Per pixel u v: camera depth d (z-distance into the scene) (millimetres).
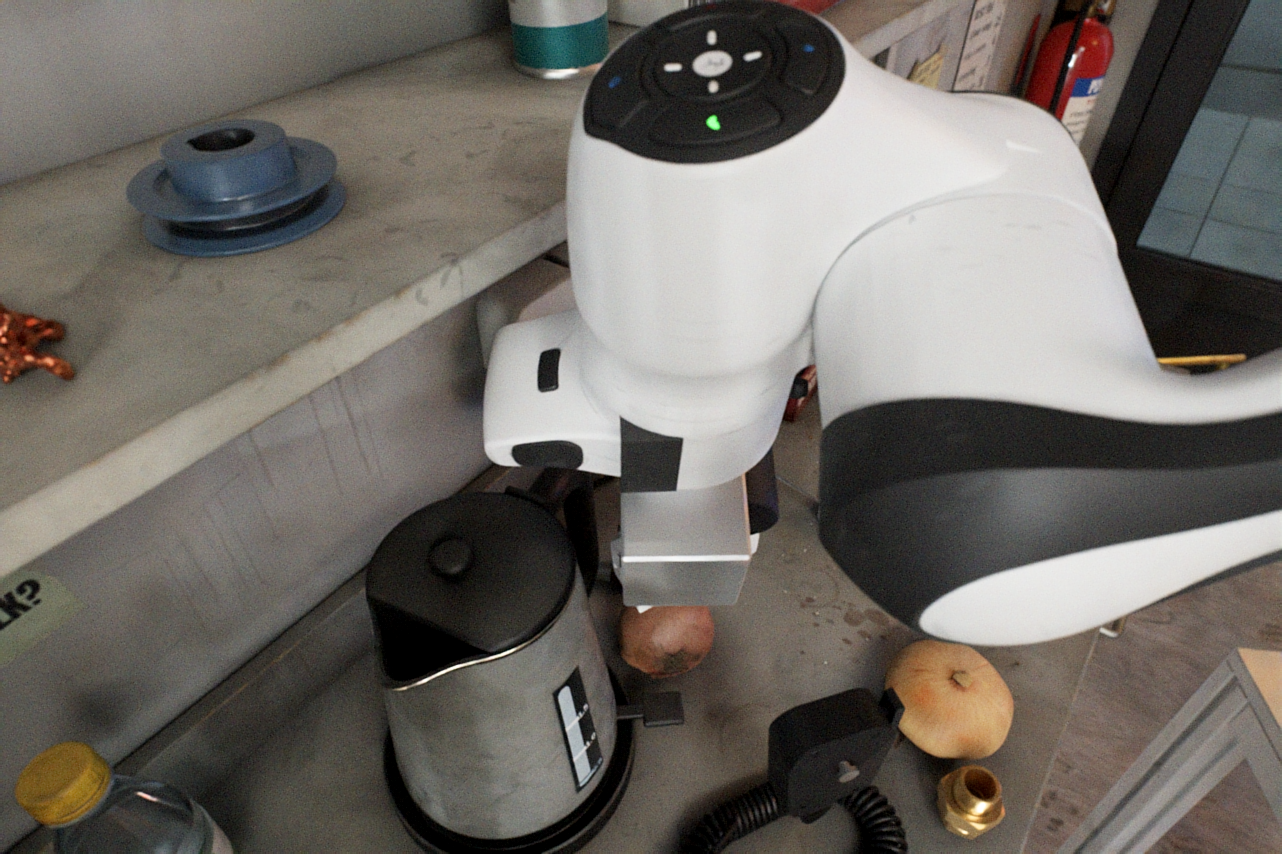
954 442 193
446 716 433
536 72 444
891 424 208
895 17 537
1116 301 215
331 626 605
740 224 209
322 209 314
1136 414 186
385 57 474
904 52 1166
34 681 449
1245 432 175
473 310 626
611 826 548
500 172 348
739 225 210
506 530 462
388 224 311
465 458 692
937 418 199
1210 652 1662
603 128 213
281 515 548
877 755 410
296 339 252
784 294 239
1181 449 178
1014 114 245
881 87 216
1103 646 1674
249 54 410
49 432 219
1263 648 1669
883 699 419
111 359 244
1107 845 840
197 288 276
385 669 413
